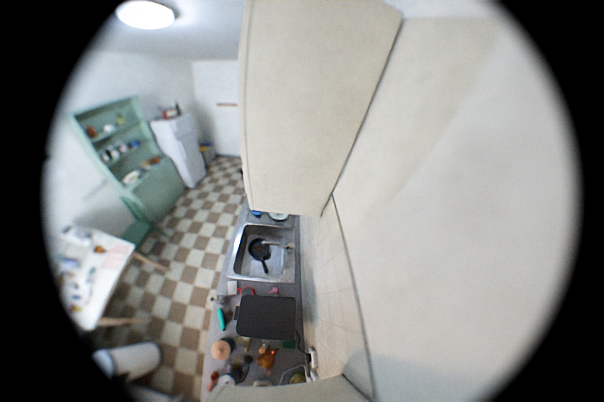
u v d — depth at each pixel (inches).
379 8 3.93
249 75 7.60
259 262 37.71
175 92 53.36
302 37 5.93
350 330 8.41
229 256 30.63
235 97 85.35
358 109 10.55
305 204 20.22
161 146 52.43
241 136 11.58
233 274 27.53
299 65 7.57
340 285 12.21
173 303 32.01
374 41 5.98
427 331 3.28
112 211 27.61
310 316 20.61
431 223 4.89
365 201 10.99
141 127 37.38
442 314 3.05
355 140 13.66
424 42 3.78
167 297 32.32
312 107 10.32
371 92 9.29
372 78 8.34
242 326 13.04
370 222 9.92
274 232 44.48
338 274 13.16
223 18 15.49
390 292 6.34
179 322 27.98
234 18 16.41
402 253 6.32
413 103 5.85
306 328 21.98
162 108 48.34
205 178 94.32
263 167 14.65
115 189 29.08
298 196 18.78
